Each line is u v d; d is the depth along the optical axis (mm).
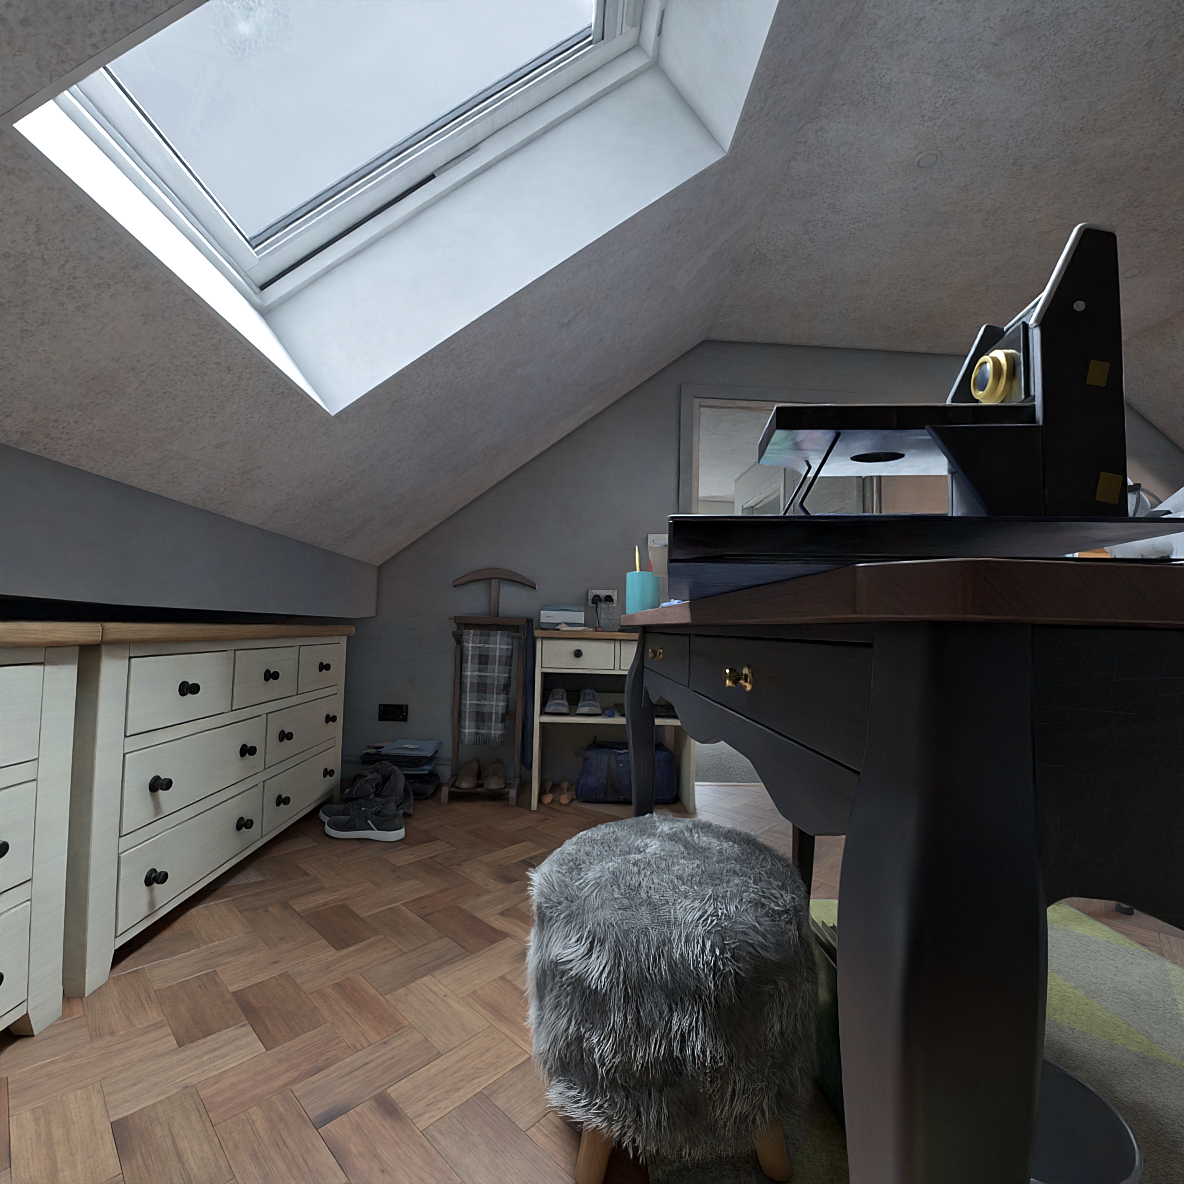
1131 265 2218
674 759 2572
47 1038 993
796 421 278
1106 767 267
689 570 298
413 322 1485
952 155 1750
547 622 2665
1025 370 283
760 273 2394
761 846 953
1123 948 1389
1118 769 267
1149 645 270
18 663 964
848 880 275
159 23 596
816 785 388
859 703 333
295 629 1934
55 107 828
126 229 761
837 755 358
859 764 330
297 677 2018
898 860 243
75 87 874
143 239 810
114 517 1168
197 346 1009
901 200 1949
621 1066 738
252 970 1232
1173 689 270
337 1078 945
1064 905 1622
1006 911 229
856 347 2985
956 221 2036
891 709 282
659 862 886
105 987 1146
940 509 2970
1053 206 1935
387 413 1630
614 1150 828
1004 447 260
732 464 5171
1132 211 1933
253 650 1717
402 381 1534
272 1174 767
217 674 1538
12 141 603
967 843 237
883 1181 240
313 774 2159
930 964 224
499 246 1504
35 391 881
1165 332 2628
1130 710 268
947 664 257
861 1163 261
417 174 1455
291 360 1432
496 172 1514
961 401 346
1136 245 2102
